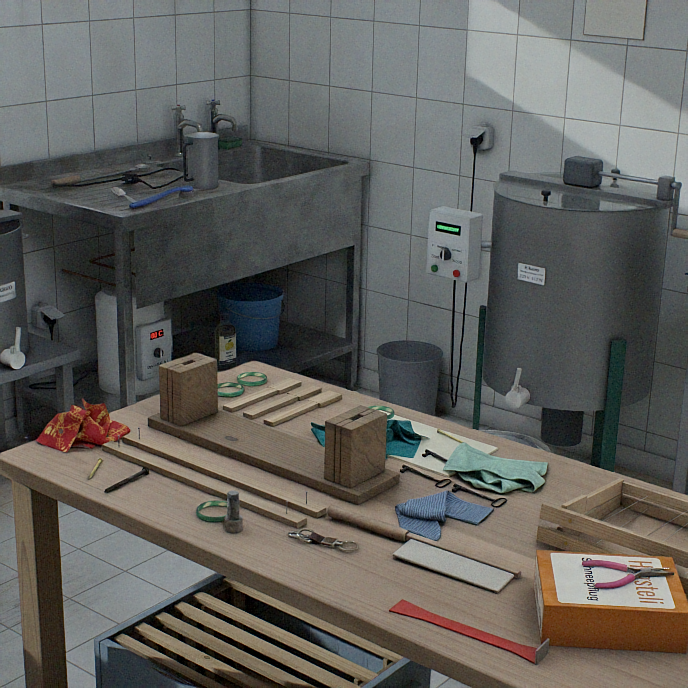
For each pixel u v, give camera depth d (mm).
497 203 3826
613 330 3747
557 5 4152
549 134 4284
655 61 3989
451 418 4791
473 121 4459
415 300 4809
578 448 4502
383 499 2221
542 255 3701
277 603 2694
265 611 2810
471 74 4418
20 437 4505
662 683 1715
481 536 2100
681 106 3971
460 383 4770
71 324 4618
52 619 2472
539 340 3779
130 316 4005
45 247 4448
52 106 4338
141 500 2195
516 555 2041
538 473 2315
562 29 4161
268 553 2029
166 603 2674
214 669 2465
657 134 4043
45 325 4460
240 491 2210
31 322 4473
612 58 4076
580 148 4224
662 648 1784
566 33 4156
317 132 4910
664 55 3966
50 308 4454
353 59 4719
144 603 3493
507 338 3857
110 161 4570
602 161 3825
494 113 4398
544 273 3708
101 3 4402
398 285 4842
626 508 2209
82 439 2397
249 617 2639
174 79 4744
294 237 4517
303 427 2513
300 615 2656
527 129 4332
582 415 4066
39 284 4463
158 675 2435
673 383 4218
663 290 4160
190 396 2451
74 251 4553
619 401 3807
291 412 2558
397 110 4650
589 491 2270
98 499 2195
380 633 1836
